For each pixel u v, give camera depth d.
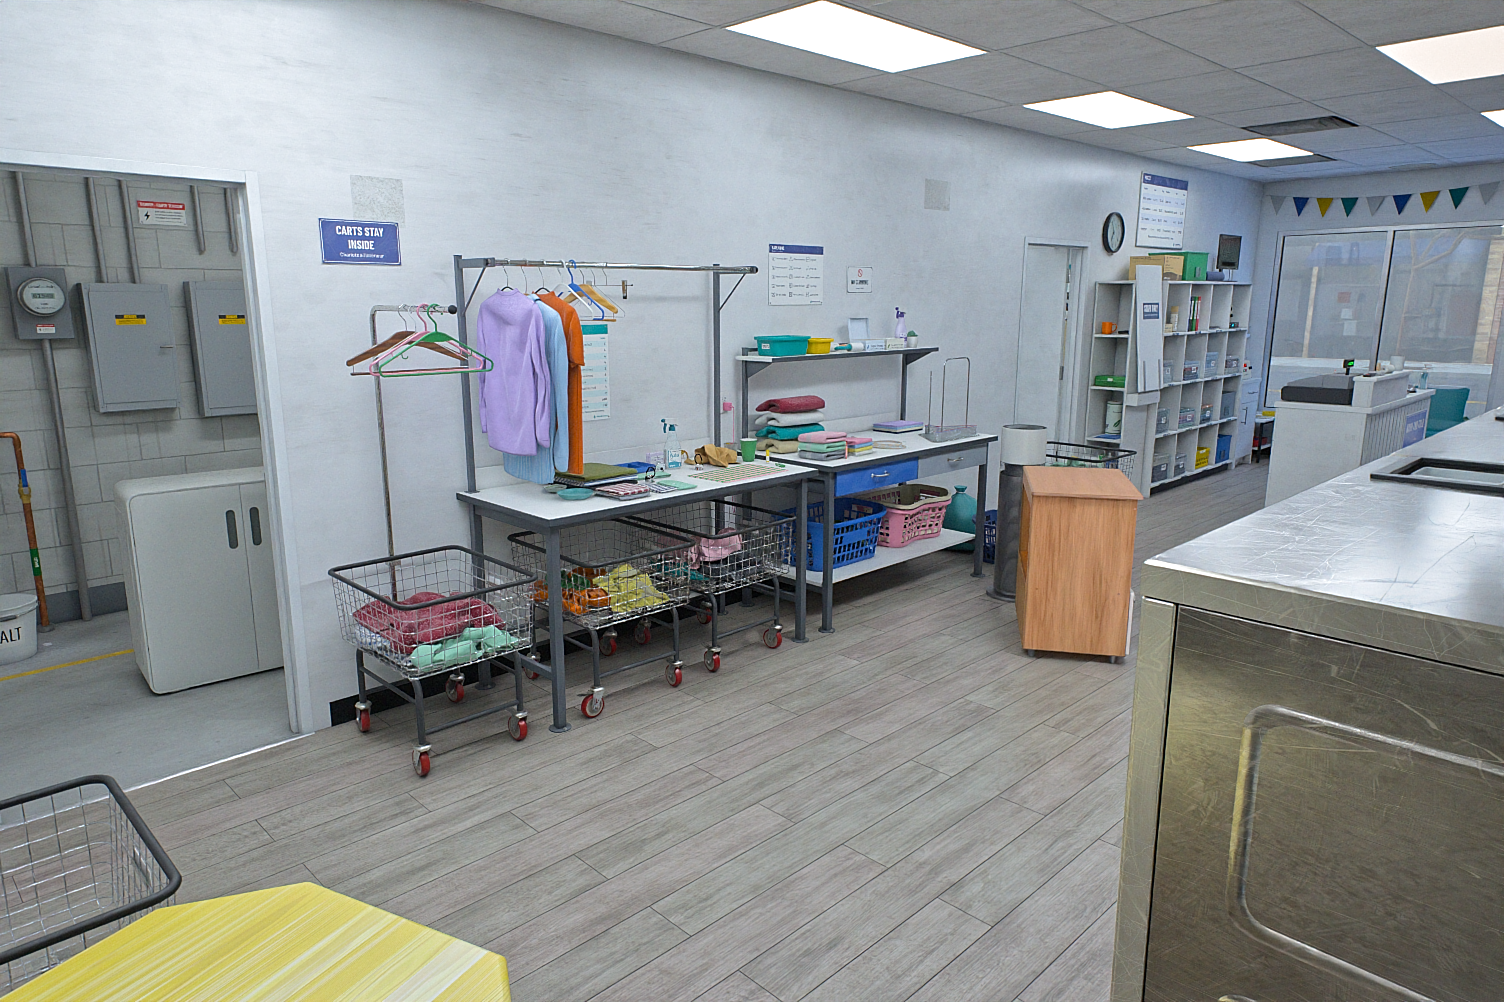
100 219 4.876
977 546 5.769
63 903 2.706
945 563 6.079
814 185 5.264
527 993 2.340
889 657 4.495
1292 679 0.832
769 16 3.916
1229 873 0.894
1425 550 0.940
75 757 3.551
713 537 4.095
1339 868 0.828
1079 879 2.794
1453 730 0.755
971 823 3.084
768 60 4.655
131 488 4.003
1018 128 6.550
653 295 4.595
